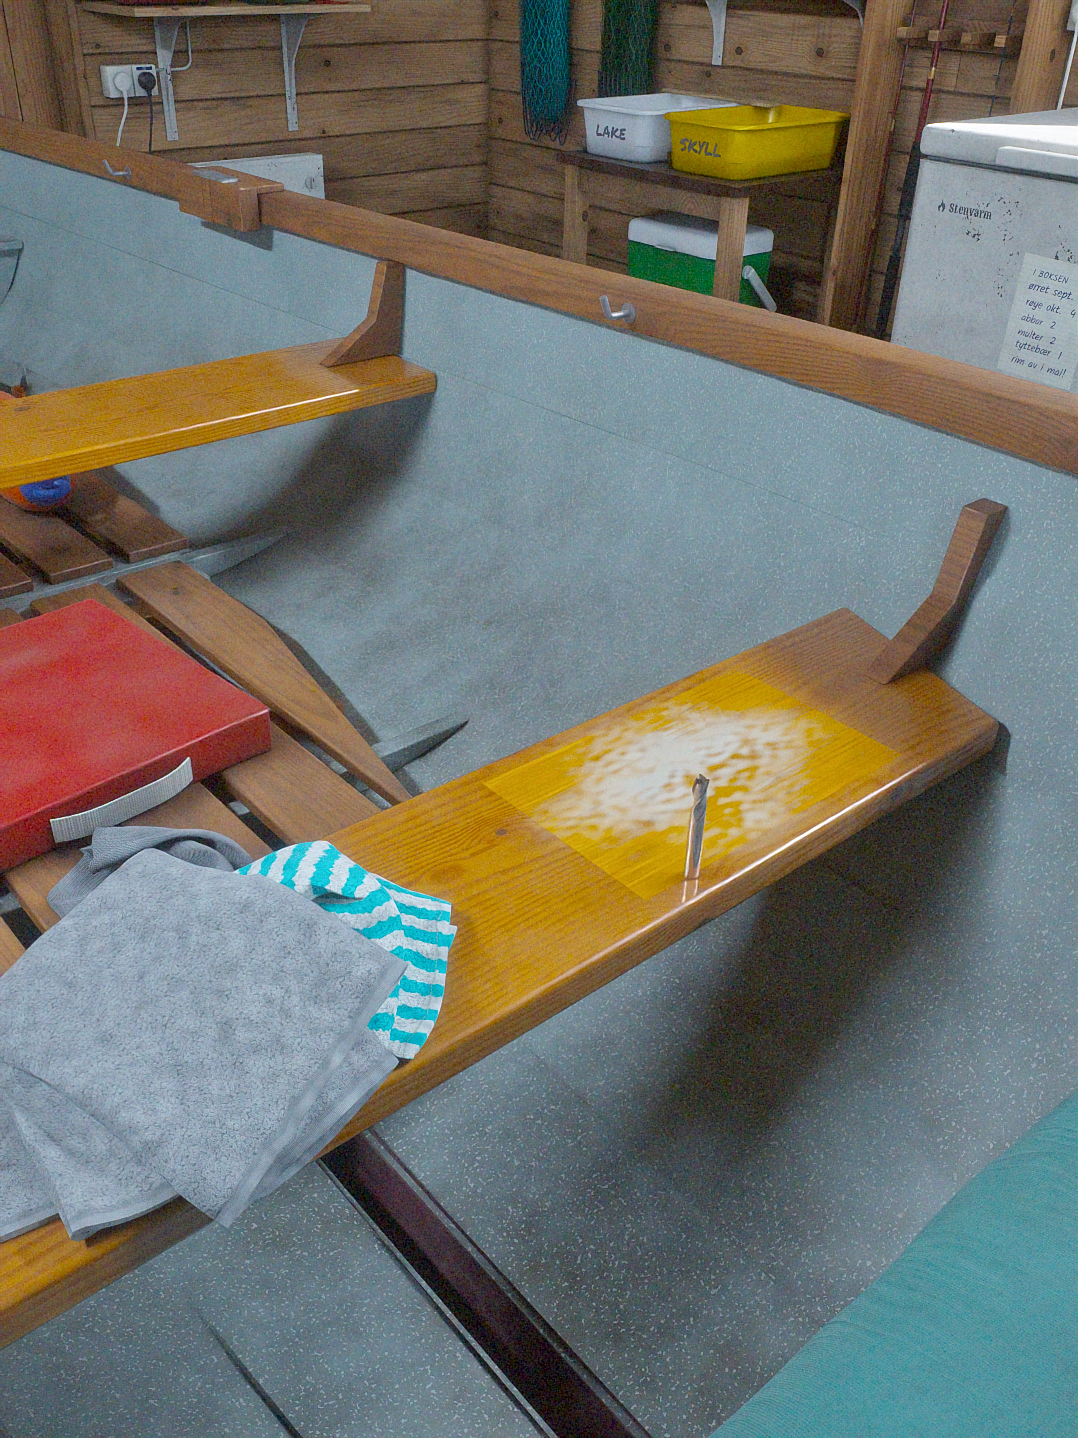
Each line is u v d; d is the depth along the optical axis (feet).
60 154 7.459
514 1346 2.853
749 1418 1.306
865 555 3.736
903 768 2.982
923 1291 1.416
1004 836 3.078
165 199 6.963
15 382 7.400
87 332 7.628
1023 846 3.030
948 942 3.046
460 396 5.466
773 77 10.687
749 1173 2.908
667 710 3.182
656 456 4.552
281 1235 2.887
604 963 2.430
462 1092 3.243
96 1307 2.630
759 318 4.070
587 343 4.801
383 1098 2.152
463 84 13.159
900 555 3.625
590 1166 3.017
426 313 5.589
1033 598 3.234
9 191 8.130
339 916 2.234
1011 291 7.626
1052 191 7.245
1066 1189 1.525
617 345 4.670
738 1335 2.653
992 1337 1.329
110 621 4.567
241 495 6.182
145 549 5.498
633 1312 2.739
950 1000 2.947
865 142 9.831
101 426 4.872
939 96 9.637
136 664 4.308
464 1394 2.598
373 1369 2.609
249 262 6.565
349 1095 2.047
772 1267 2.746
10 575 5.244
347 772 4.184
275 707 4.444
